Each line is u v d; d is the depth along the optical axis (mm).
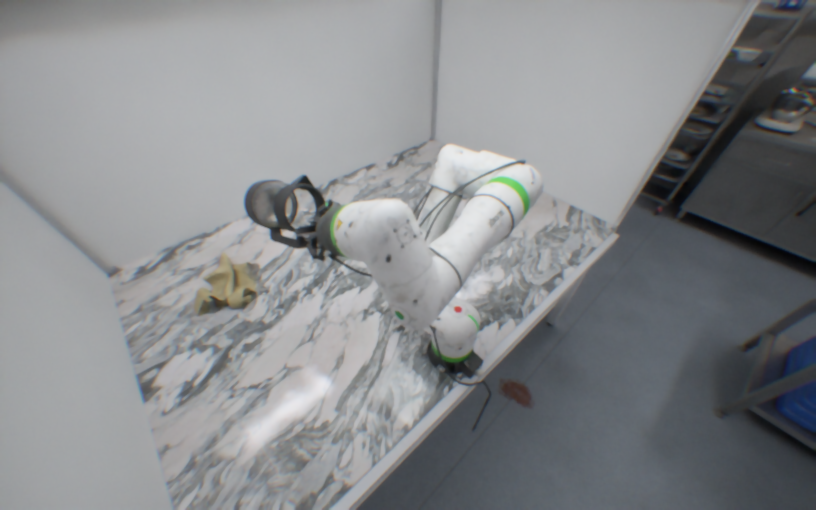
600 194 1472
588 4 1159
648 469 1538
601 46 1192
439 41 1716
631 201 1366
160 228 1313
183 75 1096
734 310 2204
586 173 1473
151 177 1195
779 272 2460
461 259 549
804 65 2278
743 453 1588
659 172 2873
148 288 1214
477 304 1169
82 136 1012
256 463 811
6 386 532
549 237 1435
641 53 1115
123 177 1139
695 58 1022
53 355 684
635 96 1189
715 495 1467
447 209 842
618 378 1857
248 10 1118
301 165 1589
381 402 920
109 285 1210
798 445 1614
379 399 926
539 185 734
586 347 1997
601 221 1519
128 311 1139
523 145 1649
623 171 1349
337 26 1344
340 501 760
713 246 2666
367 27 1432
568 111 1397
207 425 874
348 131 1664
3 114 884
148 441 818
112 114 1031
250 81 1241
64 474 532
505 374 1870
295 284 1232
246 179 1441
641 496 1463
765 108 2501
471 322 827
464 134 1914
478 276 1267
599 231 1467
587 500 1451
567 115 1408
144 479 713
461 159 790
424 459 1562
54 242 1007
